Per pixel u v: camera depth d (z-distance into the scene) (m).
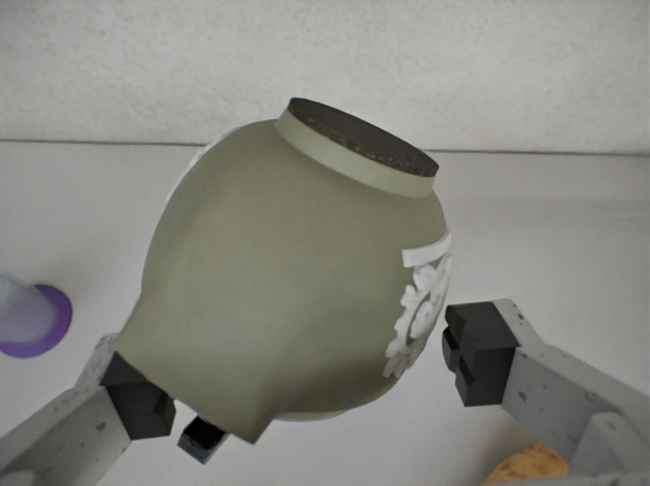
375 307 0.071
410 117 0.318
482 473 0.250
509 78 0.285
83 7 0.234
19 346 0.260
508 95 0.299
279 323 0.063
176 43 0.256
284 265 0.064
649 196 0.342
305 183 0.068
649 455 0.063
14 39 0.252
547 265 0.310
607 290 0.305
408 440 0.255
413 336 0.082
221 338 0.064
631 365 0.282
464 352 0.091
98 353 0.088
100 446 0.083
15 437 0.071
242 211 0.066
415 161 0.085
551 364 0.080
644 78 0.287
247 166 0.070
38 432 0.072
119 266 0.291
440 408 0.264
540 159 0.351
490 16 0.243
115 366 0.085
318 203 0.067
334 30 0.250
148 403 0.085
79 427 0.077
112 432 0.085
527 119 0.322
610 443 0.065
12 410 0.250
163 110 0.307
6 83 0.282
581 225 0.327
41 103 0.299
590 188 0.342
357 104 0.305
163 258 0.069
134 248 0.298
